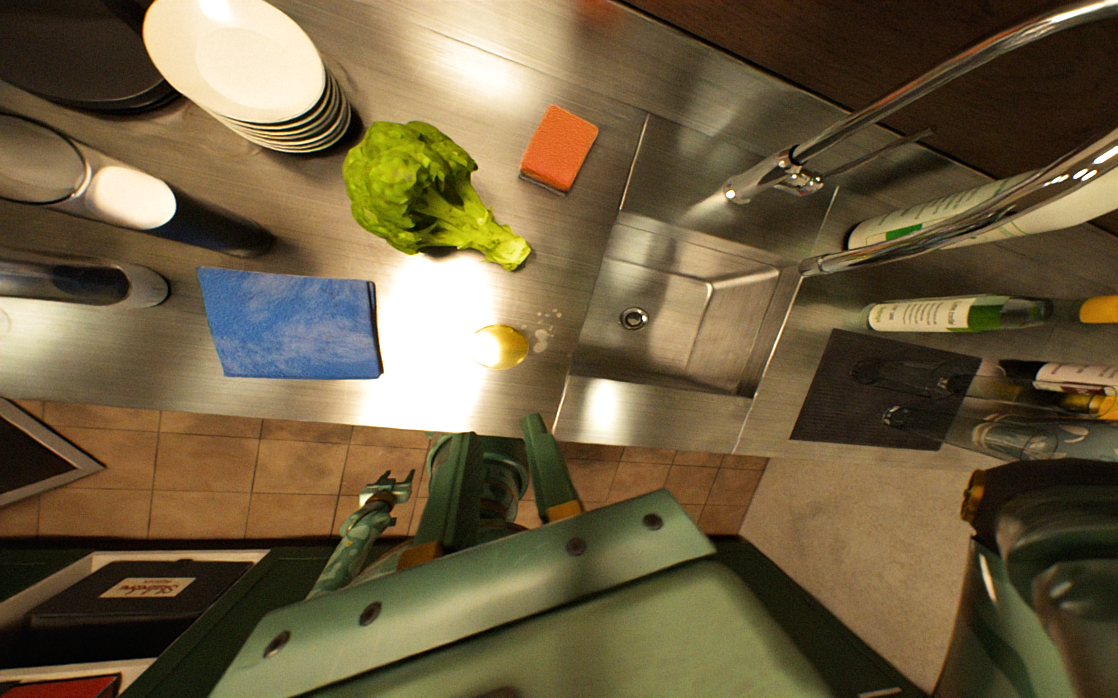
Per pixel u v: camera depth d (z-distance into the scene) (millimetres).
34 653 841
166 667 729
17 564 914
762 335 481
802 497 1491
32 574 888
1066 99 261
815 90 290
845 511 1313
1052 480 122
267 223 295
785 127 338
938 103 283
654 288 604
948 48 238
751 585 1335
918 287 493
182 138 270
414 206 225
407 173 191
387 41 287
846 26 234
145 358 296
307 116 247
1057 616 74
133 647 894
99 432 1023
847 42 245
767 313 483
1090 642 65
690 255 486
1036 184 152
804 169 334
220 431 1099
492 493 547
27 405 969
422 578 67
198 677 724
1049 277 556
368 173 190
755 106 317
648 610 51
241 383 318
